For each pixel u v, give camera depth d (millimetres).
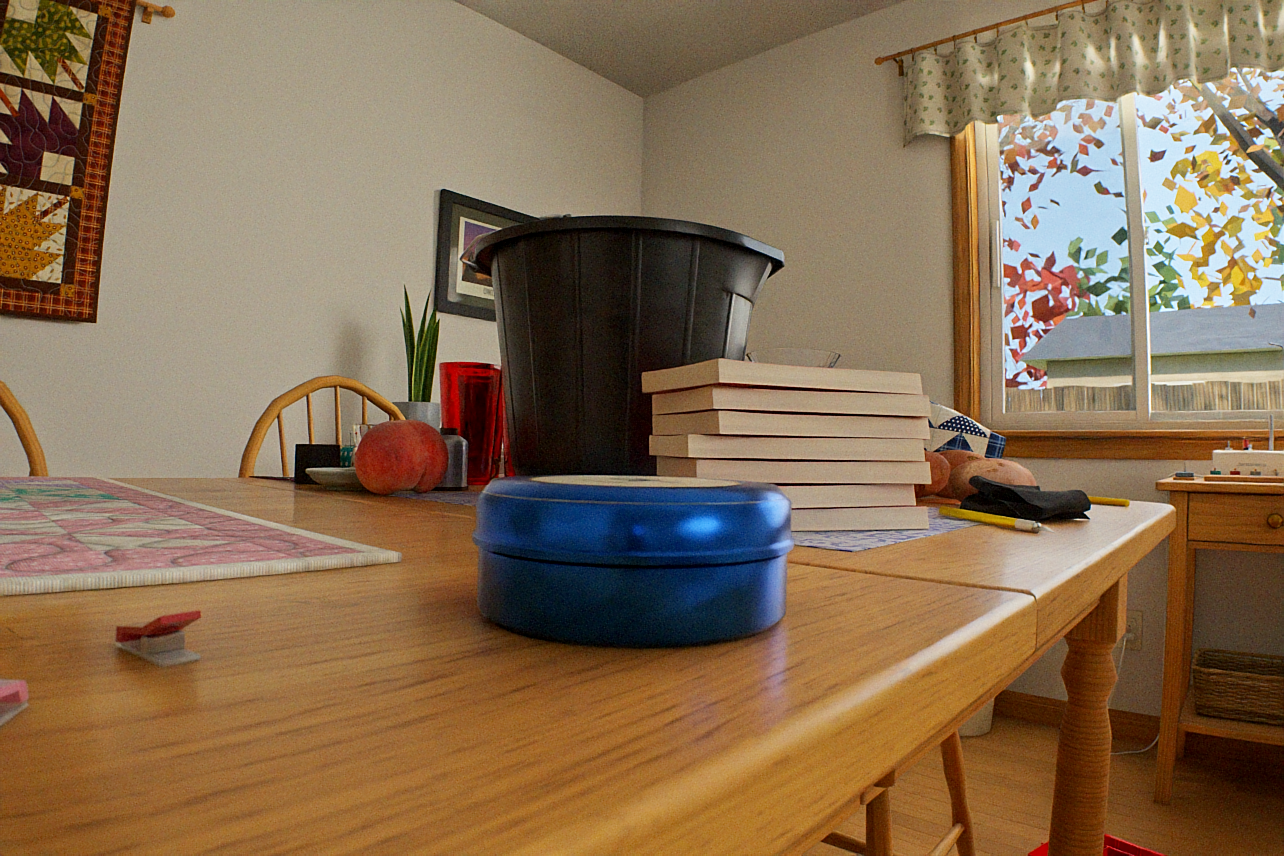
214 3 1965
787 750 146
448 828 105
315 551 339
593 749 137
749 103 2957
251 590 266
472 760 130
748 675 184
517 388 743
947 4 2411
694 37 2826
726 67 3044
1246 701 1522
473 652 199
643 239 679
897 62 2495
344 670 178
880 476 520
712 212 3058
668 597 206
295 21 2150
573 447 703
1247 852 1290
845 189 2652
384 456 732
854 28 2649
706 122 3103
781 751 145
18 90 1573
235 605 241
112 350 1793
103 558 289
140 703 145
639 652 203
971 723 2029
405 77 2444
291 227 2156
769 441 501
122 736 127
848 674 186
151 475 1862
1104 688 814
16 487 612
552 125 2942
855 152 2631
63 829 92
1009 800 1625
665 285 688
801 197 2775
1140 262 2055
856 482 515
